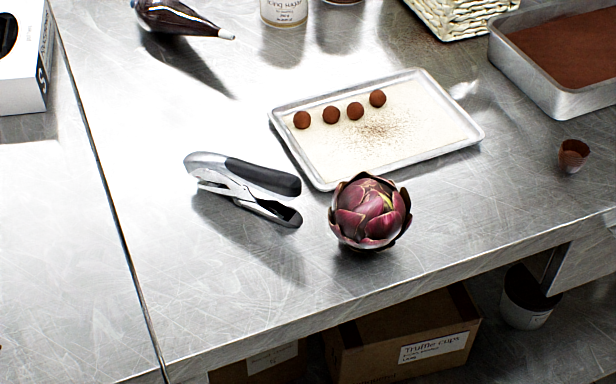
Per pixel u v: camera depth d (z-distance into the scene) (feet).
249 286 2.643
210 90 3.459
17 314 2.519
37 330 2.476
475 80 3.597
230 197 2.960
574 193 3.052
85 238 2.775
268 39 3.785
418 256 2.774
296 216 2.860
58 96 3.384
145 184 2.994
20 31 3.383
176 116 3.312
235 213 2.897
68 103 3.350
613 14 3.901
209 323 2.522
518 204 2.993
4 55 3.254
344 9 4.024
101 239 2.775
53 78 3.480
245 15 3.942
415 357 4.711
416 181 3.068
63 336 2.463
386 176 3.082
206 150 3.156
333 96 3.427
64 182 2.985
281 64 3.631
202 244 2.776
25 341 2.444
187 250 2.752
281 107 3.329
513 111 3.432
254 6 4.011
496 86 3.568
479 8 3.725
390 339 4.440
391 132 3.270
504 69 3.604
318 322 2.629
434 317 4.564
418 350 4.649
